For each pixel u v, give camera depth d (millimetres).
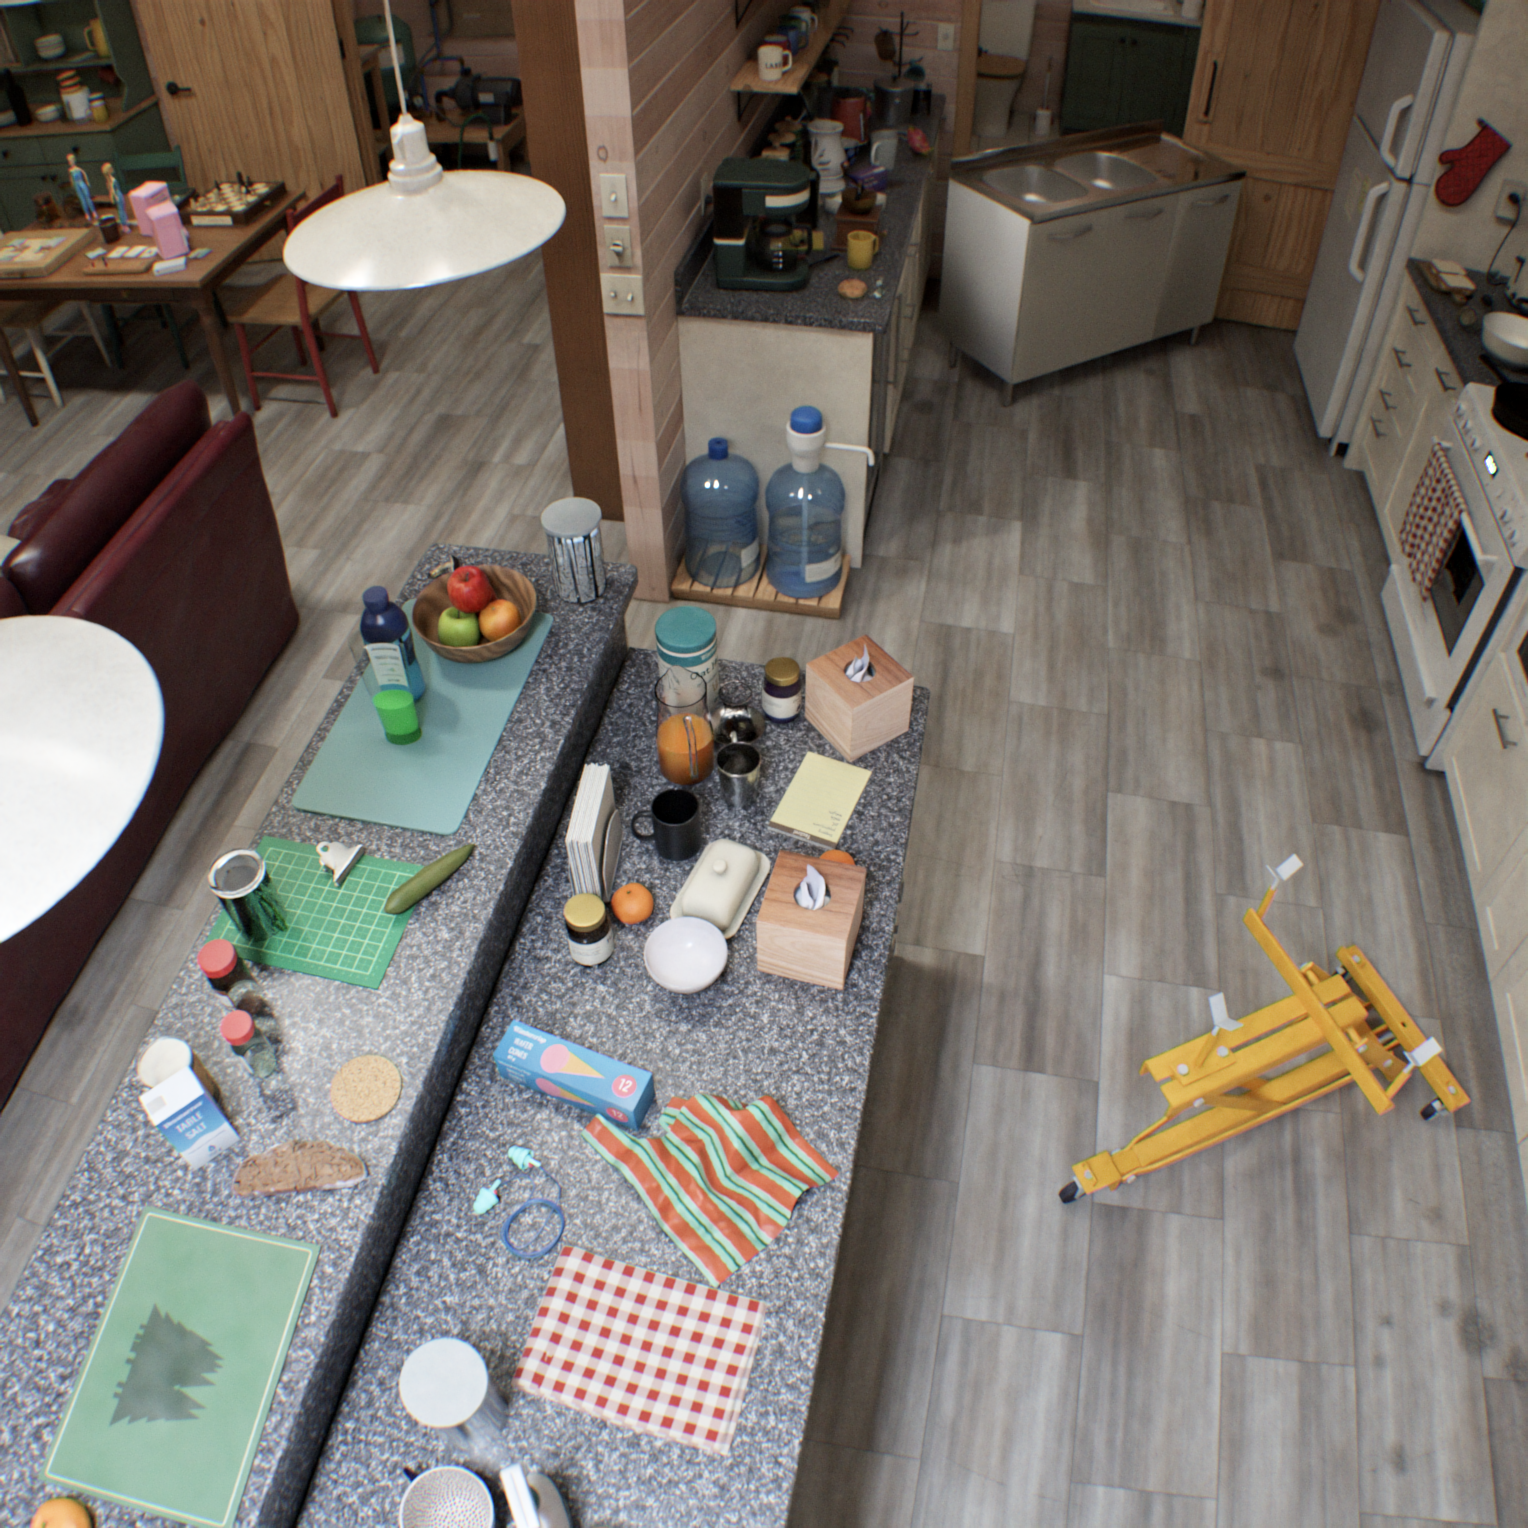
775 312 3395
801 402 3609
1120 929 3036
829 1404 2266
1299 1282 2388
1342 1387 2225
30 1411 1242
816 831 2092
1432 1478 2081
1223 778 3378
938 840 3244
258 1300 1349
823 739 2250
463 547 2340
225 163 5462
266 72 5143
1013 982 2938
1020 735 3502
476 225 1604
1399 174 3641
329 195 4311
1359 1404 2198
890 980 2951
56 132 5233
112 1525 1162
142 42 5261
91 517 2809
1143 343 5110
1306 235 4873
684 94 3171
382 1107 1531
